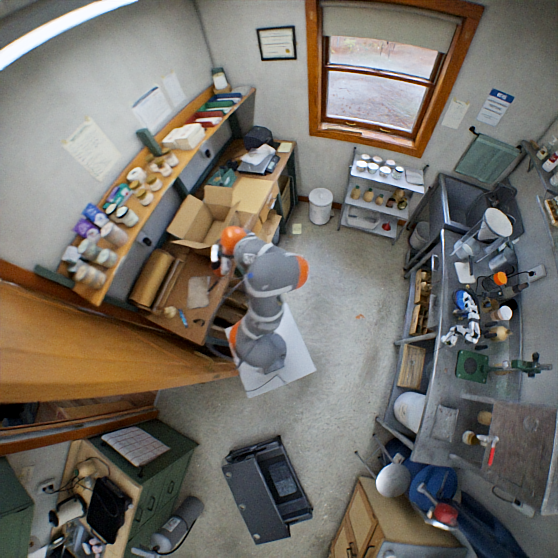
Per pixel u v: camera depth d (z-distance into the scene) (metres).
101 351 0.562
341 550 0.991
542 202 0.715
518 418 0.531
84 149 0.739
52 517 0.574
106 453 0.989
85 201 0.843
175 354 1.068
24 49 0.164
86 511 0.736
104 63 0.621
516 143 0.987
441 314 1.131
